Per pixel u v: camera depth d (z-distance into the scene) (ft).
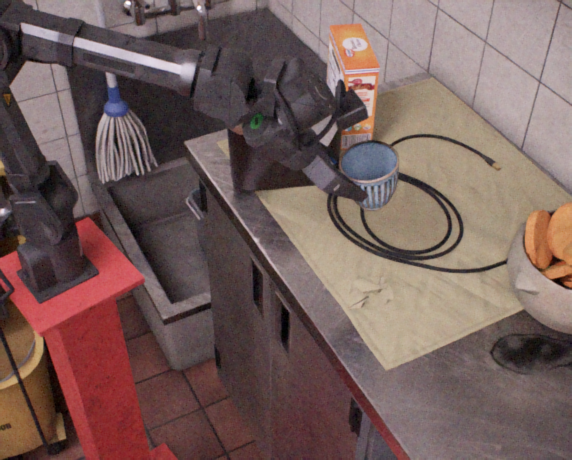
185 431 6.737
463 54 5.042
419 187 4.510
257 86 3.078
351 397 3.869
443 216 4.354
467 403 3.461
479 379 3.556
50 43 2.868
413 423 3.381
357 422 3.905
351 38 4.592
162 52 2.941
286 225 4.277
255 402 5.703
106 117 7.193
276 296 4.416
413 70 5.625
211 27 7.338
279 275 4.016
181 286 7.742
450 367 3.603
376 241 4.184
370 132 4.706
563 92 4.342
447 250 4.126
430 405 3.450
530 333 3.758
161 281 7.785
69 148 7.478
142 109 7.553
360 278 3.941
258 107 2.988
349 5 6.128
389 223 4.304
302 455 5.040
